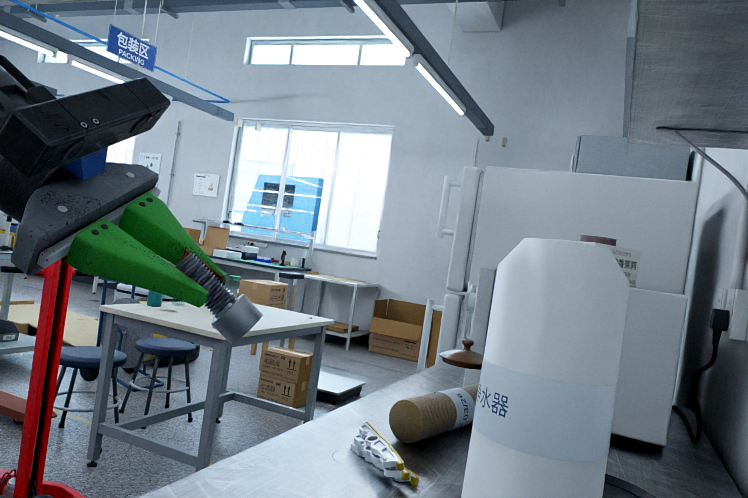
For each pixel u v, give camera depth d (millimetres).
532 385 382
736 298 977
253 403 3373
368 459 740
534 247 403
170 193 8405
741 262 1108
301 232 7447
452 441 876
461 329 1644
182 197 8315
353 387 4413
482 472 401
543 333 382
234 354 5417
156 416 2857
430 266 6817
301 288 7476
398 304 6897
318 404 4167
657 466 899
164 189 8453
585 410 378
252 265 6881
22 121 302
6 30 4461
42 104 319
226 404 3856
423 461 773
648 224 1459
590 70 6235
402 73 7086
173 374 4412
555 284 381
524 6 6549
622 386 999
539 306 384
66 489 2223
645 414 983
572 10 6342
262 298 5005
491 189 1619
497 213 1609
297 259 7333
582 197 1524
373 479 689
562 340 378
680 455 978
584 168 2536
